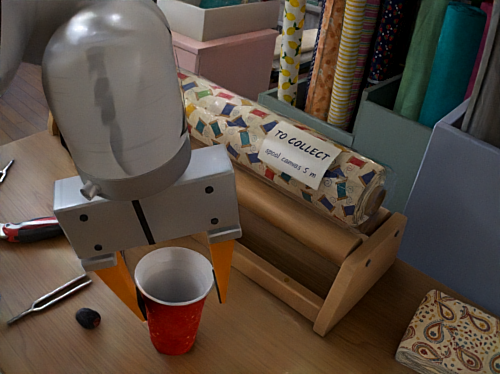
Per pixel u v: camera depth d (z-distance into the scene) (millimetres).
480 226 632
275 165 566
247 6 1540
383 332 562
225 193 336
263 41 1637
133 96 235
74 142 254
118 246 346
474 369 484
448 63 993
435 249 696
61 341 488
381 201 556
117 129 244
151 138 259
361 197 517
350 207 521
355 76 1371
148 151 264
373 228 581
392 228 572
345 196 521
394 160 1185
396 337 557
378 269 604
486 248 636
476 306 614
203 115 631
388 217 602
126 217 327
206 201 337
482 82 579
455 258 677
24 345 472
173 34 1494
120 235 338
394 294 621
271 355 516
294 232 564
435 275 712
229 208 349
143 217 319
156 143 264
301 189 559
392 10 1203
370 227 584
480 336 528
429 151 648
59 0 268
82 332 504
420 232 704
